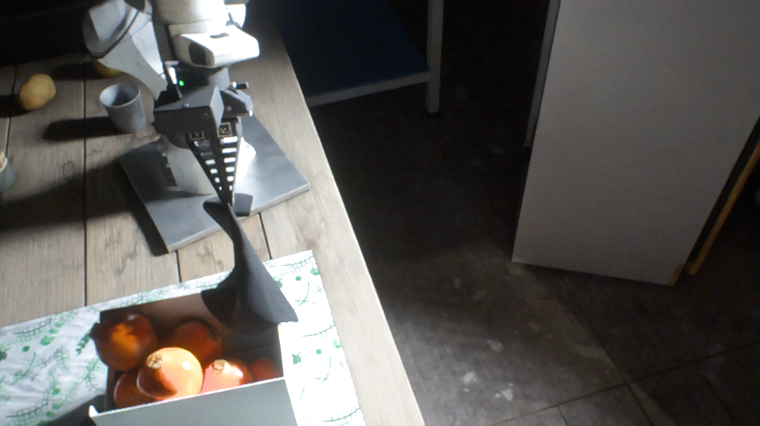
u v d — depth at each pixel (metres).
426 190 2.373
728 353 1.901
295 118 1.446
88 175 1.343
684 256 1.956
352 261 1.175
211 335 0.923
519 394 1.834
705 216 1.825
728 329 1.955
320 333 1.074
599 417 1.783
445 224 2.262
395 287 2.091
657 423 1.767
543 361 1.901
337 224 1.235
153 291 1.140
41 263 1.192
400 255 2.177
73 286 1.155
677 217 1.850
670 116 1.615
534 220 1.982
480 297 2.056
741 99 1.539
